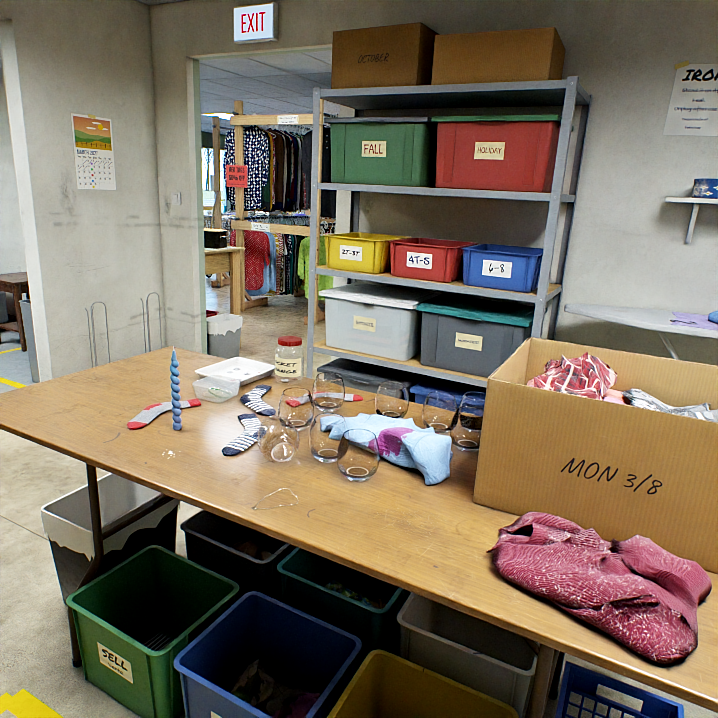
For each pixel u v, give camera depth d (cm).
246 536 212.6
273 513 108.2
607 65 252.0
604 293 273.9
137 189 381.9
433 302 285.6
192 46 356.3
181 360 197.4
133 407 154.8
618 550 91.3
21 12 298.2
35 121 314.5
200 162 387.5
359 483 120.9
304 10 314.9
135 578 170.9
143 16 362.5
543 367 141.7
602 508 103.3
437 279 269.0
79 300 358.3
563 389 111.5
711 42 232.7
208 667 144.7
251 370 189.7
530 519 103.6
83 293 359.9
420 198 307.4
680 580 84.6
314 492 116.4
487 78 237.8
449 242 299.4
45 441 133.0
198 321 413.3
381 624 155.5
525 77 231.5
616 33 247.6
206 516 196.2
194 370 187.7
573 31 255.3
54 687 156.1
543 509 108.6
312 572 186.9
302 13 315.8
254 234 617.3
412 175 264.2
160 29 365.3
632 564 87.8
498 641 169.5
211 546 180.8
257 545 210.6
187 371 186.3
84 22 329.1
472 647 174.1
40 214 326.4
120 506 203.7
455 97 256.9
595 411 99.8
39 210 325.4
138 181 381.4
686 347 262.3
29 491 251.5
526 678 136.7
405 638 150.6
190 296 406.4
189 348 418.9
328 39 312.0
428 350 280.2
